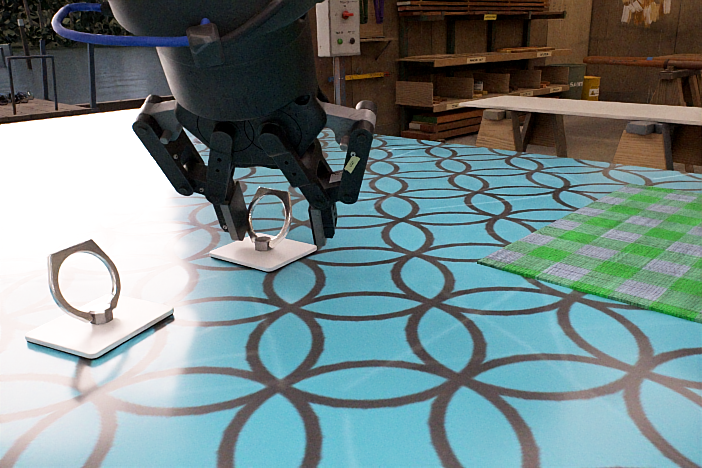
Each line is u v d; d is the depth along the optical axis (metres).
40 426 0.232
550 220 0.461
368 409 0.238
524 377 0.257
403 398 0.244
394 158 0.695
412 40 6.003
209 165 0.350
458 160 0.676
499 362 0.269
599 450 0.212
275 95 0.291
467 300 0.330
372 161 0.682
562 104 3.310
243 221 0.411
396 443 0.218
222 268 0.384
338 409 0.238
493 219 0.467
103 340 0.289
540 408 0.236
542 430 0.223
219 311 0.325
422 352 0.278
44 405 0.246
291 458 0.212
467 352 0.277
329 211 0.381
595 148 5.454
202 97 0.287
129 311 0.318
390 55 5.840
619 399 0.240
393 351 0.280
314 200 0.368
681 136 3.191
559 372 0.260
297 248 0.404
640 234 0.420
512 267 0.368
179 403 0.245
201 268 0.384
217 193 0.375
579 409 0.234
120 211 0.513
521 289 0.342
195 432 0.227
